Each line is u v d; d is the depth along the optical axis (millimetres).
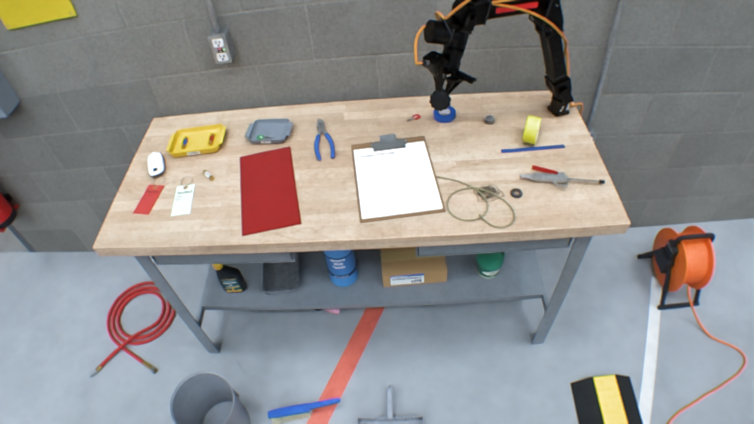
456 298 1819
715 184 1951
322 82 1633
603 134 1765
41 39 1487
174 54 1549
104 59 1557
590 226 1182
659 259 1855
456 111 1555
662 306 1854
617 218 1188
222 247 1273
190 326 1784
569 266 1437
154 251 1298
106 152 1885
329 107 1636
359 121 1566
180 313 1708
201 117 1679
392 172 1383
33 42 1495
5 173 1987
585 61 1532
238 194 1389
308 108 1645
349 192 1350
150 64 1577
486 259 1828
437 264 1843
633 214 2112
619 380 1653
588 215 1206
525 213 1234
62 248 2416
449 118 1507
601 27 1434
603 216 1198
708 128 1716
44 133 1808
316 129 1560
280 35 1500
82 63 1566
